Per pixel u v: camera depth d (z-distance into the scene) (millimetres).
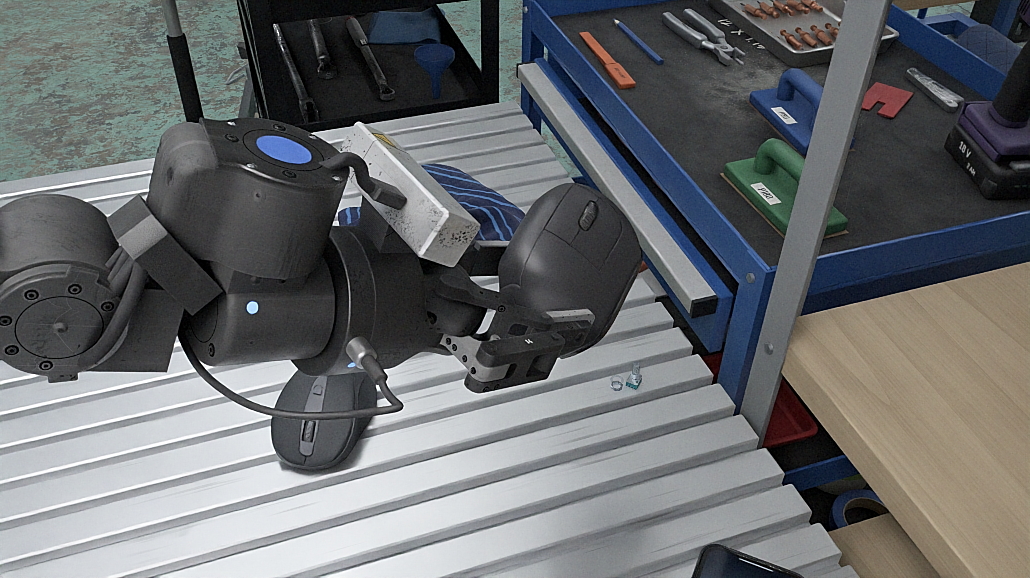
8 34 3238
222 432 701
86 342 363
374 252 433
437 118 1071
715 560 605
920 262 897
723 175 1020
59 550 618
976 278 822
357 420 682
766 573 598
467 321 463
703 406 724
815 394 725
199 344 410
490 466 674
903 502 644
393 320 433
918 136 1093
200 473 669
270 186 358
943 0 2586
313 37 2003
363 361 415
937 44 1233
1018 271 831
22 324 346
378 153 434
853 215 964
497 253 556
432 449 687
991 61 2503
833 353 744
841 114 617
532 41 1370
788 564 614
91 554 612
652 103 1146
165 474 664
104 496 651
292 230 372
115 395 735
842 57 604
